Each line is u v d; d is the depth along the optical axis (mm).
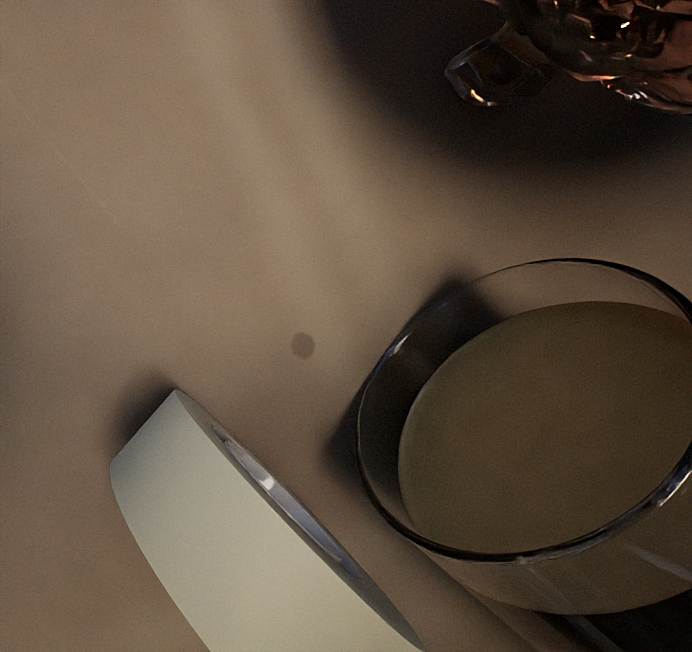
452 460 105
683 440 77
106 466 119
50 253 124
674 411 80
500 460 97
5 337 121
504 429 101
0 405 119
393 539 122
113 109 130
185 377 123
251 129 132
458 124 137
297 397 124
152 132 130
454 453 106
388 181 133
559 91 140
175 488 79
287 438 123
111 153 129
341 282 129
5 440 118
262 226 129
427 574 121
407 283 130
